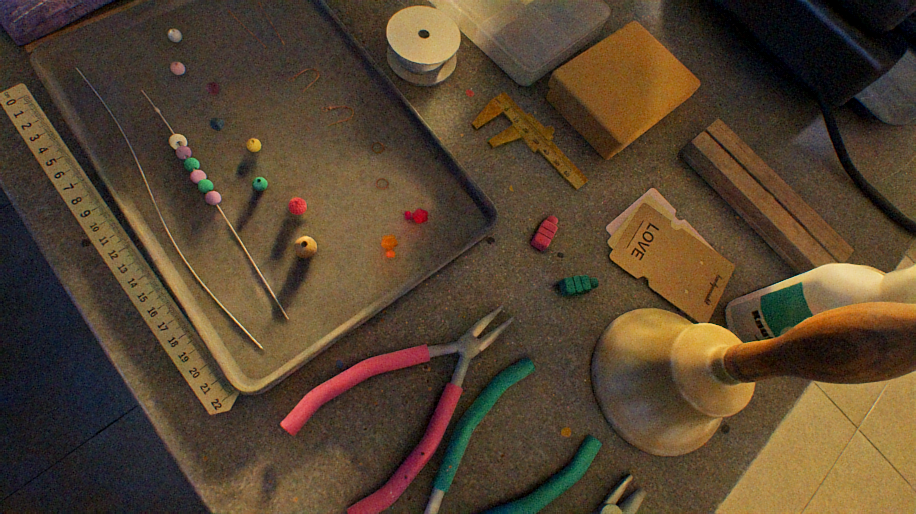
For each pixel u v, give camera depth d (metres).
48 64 0.280
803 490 1.178
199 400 0.235
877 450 1.248
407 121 0.306
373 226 0.278
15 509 0.921
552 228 0.288
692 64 0.367
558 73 0.309
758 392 0.282
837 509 1.175
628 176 0.321
